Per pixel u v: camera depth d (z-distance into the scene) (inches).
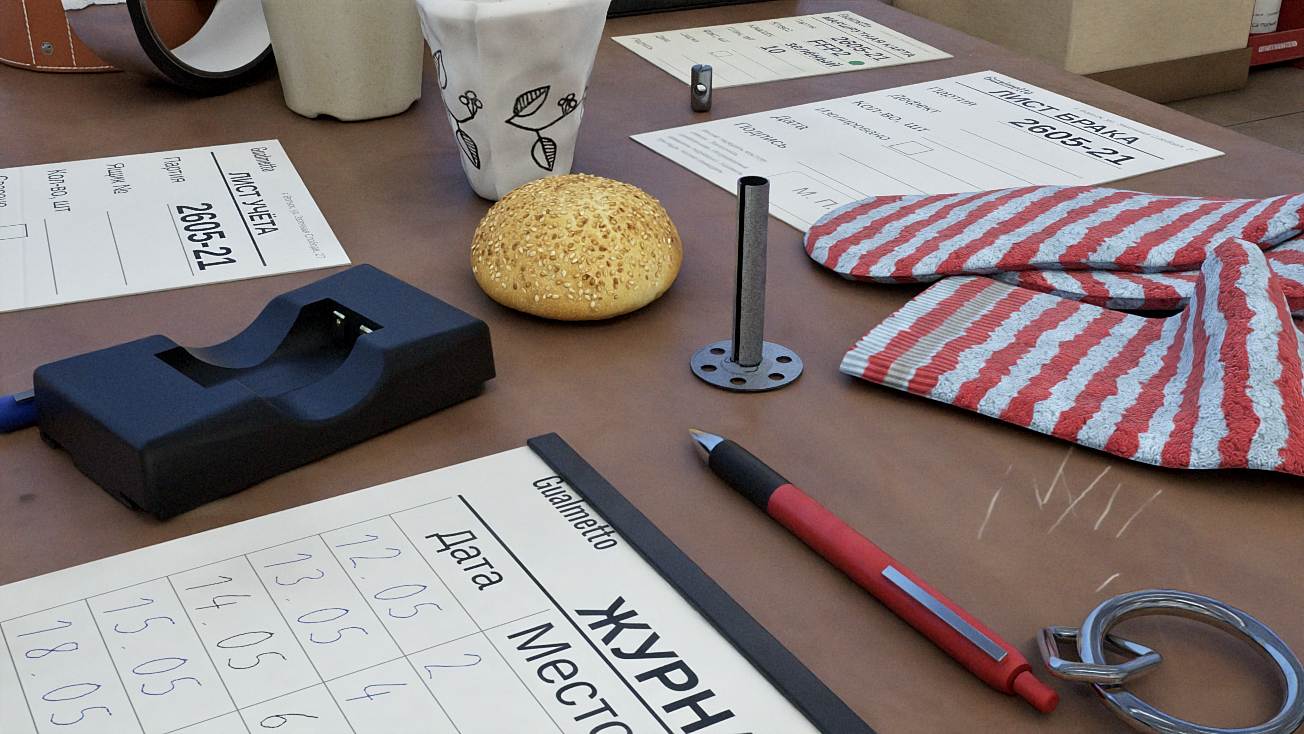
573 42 22.54
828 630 14.47
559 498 15.83
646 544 14.94
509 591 14.37
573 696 13.02
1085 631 13.75
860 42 32.86
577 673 13.30
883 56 31.90
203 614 14.02
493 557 14.87
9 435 17.64
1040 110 28.69
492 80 22.51
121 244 22.59
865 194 24.70
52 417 17.02
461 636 13.75
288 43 27.25
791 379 18.88
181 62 28.28
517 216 20.33
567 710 12.86
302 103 27.84
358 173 25.50
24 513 16.18
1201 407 17.02
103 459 16.30
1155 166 25.97
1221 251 18.27
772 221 23.73
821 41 32.91
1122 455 17.09
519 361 19.40
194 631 13.80
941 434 17.82
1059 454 17.43
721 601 14.12
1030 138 27.24
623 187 21.05
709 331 20.22
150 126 27.56
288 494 16.54
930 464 17.21
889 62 31.51
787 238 23.12
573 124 23.69
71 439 16.79
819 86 30.11
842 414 18.23
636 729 12.66
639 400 18.50
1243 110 127.67
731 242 22.96
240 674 13.26
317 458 17.22
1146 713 12.93
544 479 16.16
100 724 12.68
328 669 13.33
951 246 21.18
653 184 25.15
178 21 30.86
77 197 24.28
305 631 13.80
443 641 13.69
